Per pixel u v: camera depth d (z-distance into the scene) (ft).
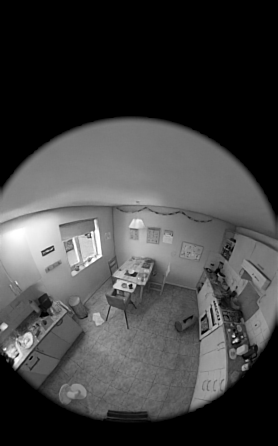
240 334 1.980
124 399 1.910
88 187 1.866
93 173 1.114
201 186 1.223
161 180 1.505
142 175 1.351
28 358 1.308
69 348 4.133
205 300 5.929
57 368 2.677
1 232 1.234
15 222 1.741
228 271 5.476
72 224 5.186
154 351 4.518
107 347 4.708
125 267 8.258
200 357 3.465
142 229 8.281
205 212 4.437
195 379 2.366
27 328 2.299
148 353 4.431
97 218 6.883
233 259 4.052
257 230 1.892
